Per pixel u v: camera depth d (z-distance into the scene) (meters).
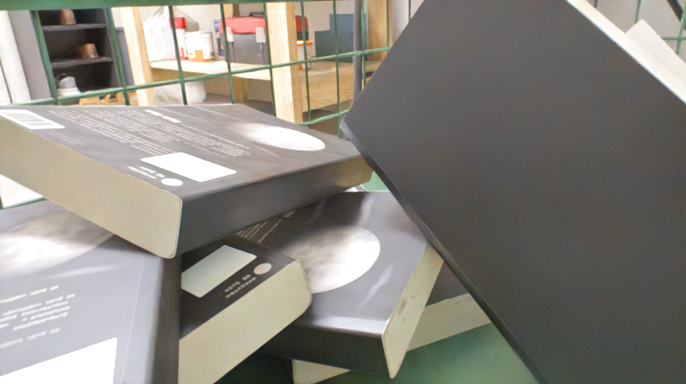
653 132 0.182
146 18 2.963
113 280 0.180
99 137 0.231
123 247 0.204
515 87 0.214
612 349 0.204
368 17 1.811
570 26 0.195
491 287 0.237
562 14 0.197
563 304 0.215
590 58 0.192
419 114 0.249
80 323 0.158
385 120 0.263
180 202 0.184
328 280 0.250
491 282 0.236
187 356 0.190
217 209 0.205
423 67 0.243
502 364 0.271
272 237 0.304
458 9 0.226
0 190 1.358
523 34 0.208
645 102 0.182
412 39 0.244
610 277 0.200
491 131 0.224
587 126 0.197
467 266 0.244
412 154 0.255
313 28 2.123
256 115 0.381
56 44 2.656
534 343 0.226
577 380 0.216
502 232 0.228
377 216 0.300
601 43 0.189
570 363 0.217
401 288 0.231
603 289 0.203
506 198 0.224
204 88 2.532
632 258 0.194
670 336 0.189
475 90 0.226
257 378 0.267
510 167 0.221
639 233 0.191
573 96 0.199
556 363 0.221
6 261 0.207
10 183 1.410
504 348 0.283
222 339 0.200
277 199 0.248
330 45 1.847
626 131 0.188
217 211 0.206
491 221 0.231
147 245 0.195
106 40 2.618
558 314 0.217
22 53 2.509
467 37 0.225
